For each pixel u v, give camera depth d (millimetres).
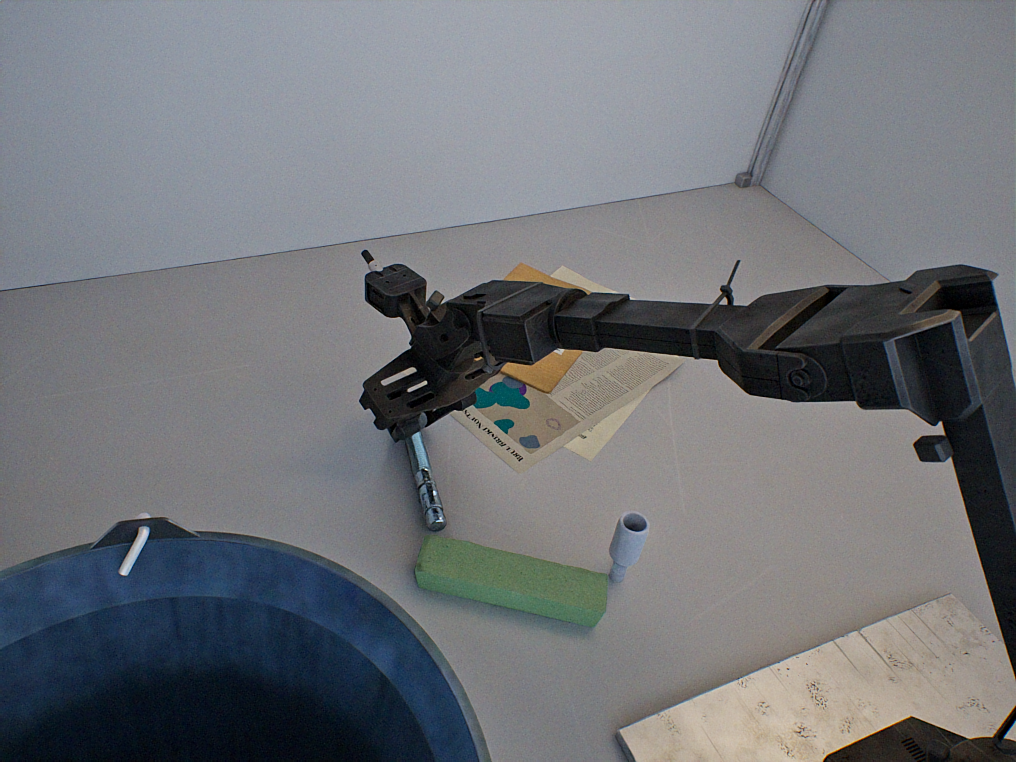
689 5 1104
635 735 630
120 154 917
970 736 663
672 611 728
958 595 776
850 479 873
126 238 981
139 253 999
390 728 451
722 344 485
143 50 862
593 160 1202
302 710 503
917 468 896
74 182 917
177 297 987
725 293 531
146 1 836
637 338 547
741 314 499
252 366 910
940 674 700
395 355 948
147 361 899
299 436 838
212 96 918
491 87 1055
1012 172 998
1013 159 995
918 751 639
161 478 781
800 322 491
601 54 1093
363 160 1044
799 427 926
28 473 771
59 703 472
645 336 542
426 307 763
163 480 779
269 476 795
